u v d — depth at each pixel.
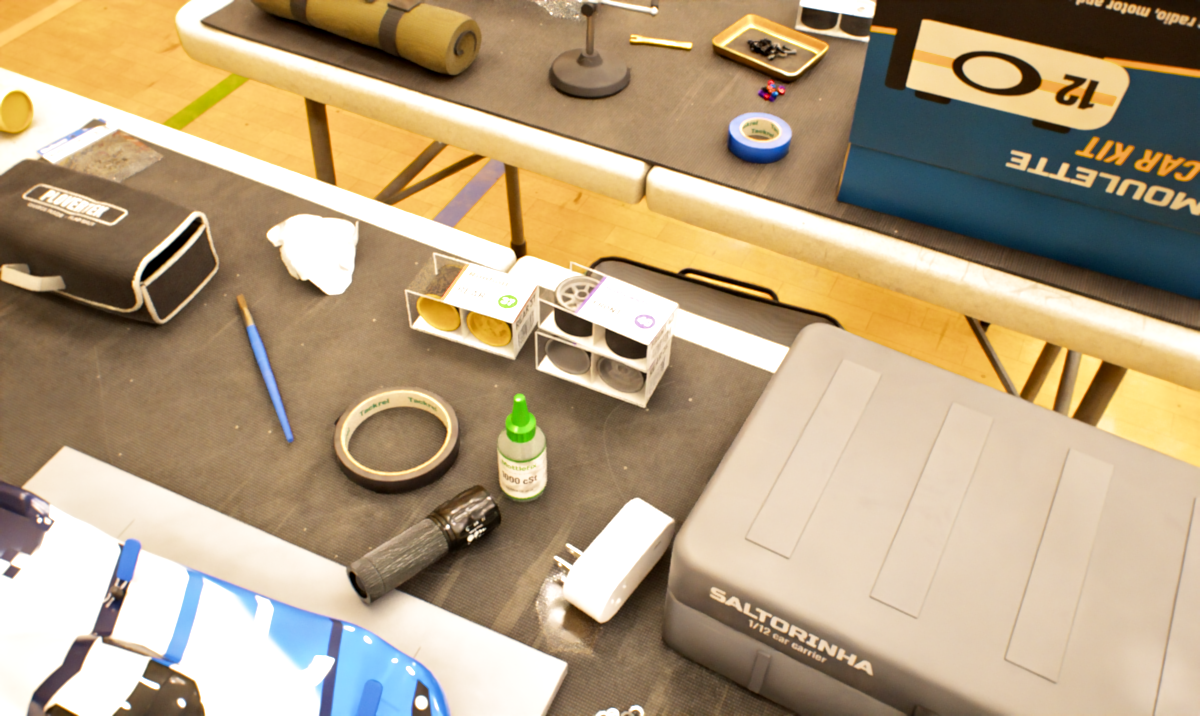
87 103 1.063
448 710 0.603
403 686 0.590
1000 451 0.647
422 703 0.592
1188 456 1.750
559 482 0.753
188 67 2.451
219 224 0.935
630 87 1.112
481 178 2.199
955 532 0.605
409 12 1.091
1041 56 0.778
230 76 2.430
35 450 0.756
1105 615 0.571
